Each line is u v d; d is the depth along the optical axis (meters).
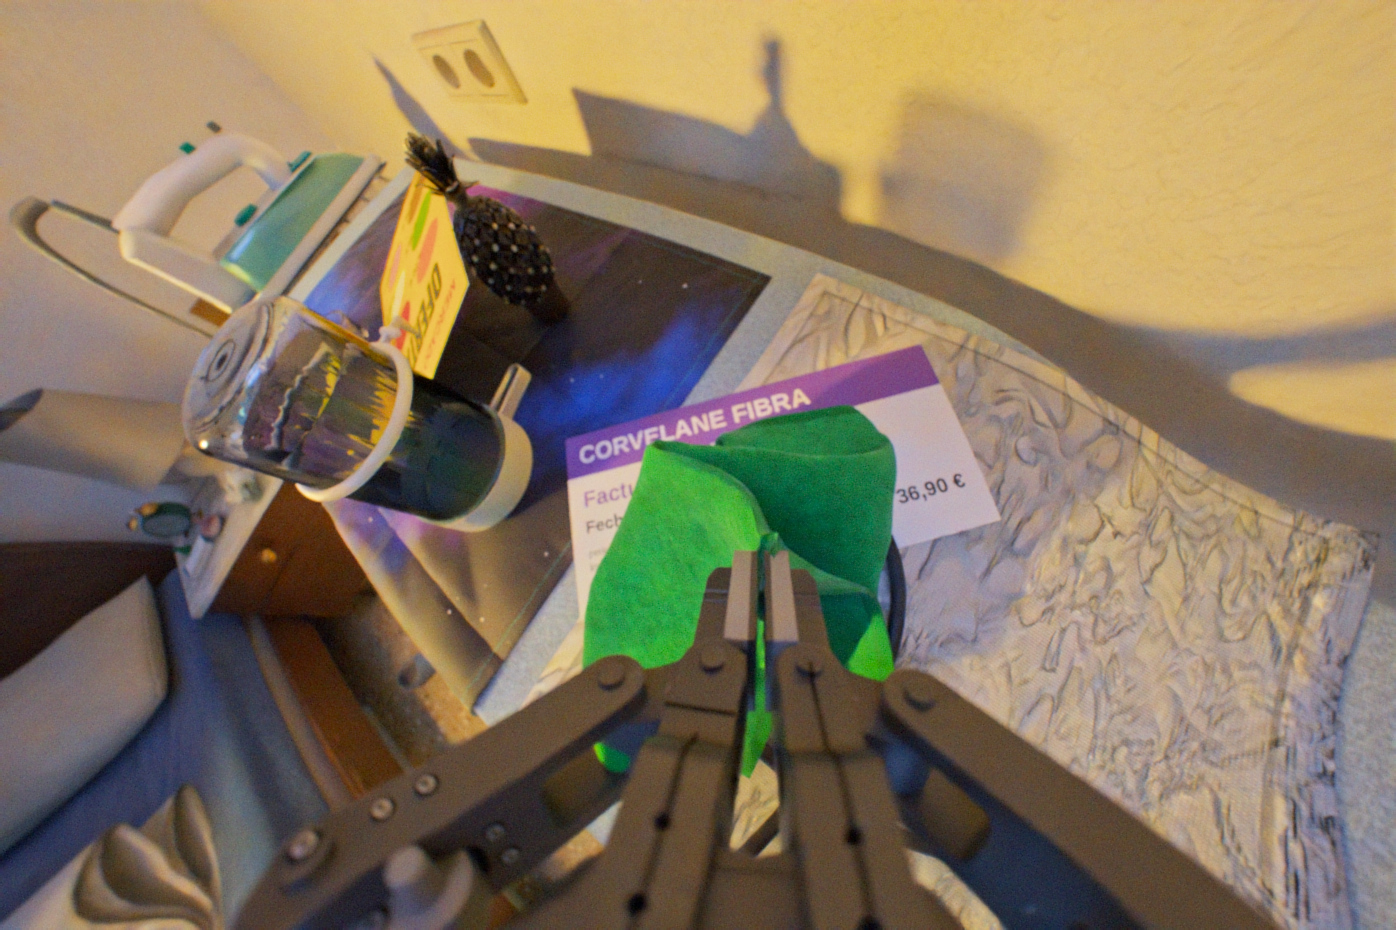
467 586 0.204
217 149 0.302
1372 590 0.213
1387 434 0.147
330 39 0.388
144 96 0.532
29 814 0.558
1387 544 0.185
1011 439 0.171
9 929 0.447
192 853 0.513
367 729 0.825
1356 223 0.109
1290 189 0.109
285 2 0.368
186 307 0.684
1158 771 0.111
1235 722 0.110
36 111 0.491
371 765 0.745
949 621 0.152
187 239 0.638
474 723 1.002
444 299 0.194
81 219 0.268
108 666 0.604
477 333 0.271
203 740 0.591
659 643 0.163
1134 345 0.196
